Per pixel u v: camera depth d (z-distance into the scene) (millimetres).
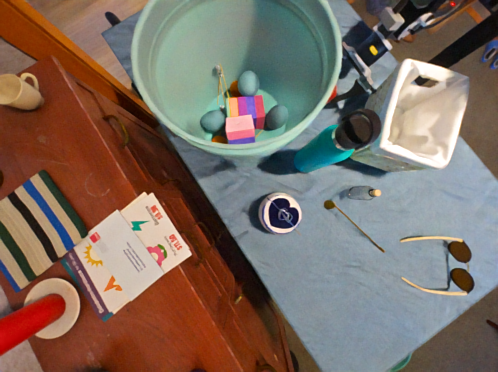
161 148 1003
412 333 457
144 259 450
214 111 455
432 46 1398
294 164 506
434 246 479
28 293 448
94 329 438
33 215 463
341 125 260
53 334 426
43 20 620
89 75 775
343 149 282
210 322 438
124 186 475
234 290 697
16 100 440
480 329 1180
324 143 308
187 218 732
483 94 1353
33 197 467
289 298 468
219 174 504
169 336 435
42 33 586
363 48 386
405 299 465
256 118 438
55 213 461
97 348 433
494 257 475
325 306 465
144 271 447
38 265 446
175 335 435
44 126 495
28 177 480
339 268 475
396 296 466
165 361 429
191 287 447
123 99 975
